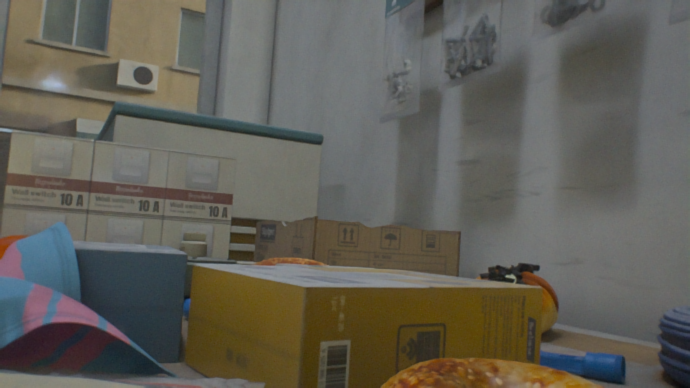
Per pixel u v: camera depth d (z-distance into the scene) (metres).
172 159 0.730
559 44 0.669
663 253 0.532
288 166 1.019
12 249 0.281
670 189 0.531
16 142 0.656
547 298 0.487
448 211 0.828
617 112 0.590
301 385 0.213
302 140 1.033
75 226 0.679
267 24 1.605
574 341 0.484
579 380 0.173
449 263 0.712
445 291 0.259
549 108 0.673
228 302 0.270
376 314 0.235
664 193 0.536
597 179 0.604
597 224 0.599
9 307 0.227
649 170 0.552
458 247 0.719
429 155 0.883
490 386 0.176
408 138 0.942
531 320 0.295
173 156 0.731
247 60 1.574
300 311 0.216
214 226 0.750
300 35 1.433
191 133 0.941
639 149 0.564
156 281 0.307
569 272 0.626
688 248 0.511
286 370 0.220
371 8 1.103
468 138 0.803
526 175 0.697
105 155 0.696
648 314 0.539
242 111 1.562
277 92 1.549
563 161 0.647
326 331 0.220
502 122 0.743
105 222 0.693
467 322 0.267
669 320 0.342
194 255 0.668
